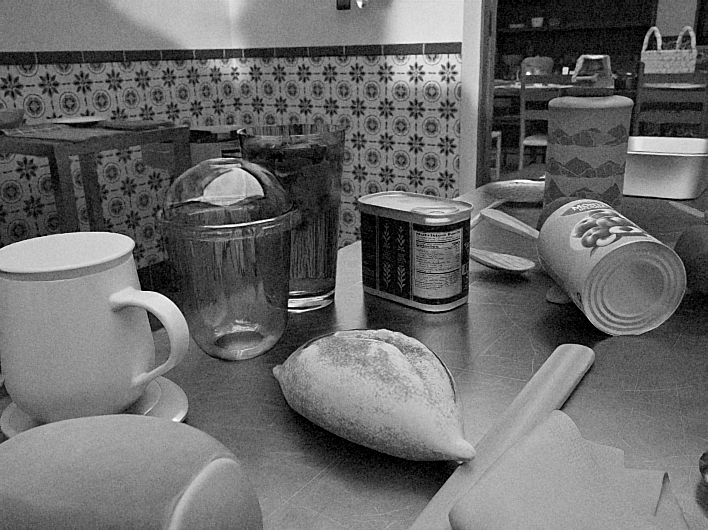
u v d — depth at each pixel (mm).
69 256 370
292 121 3331
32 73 2566
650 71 4640
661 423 392
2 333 371
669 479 330
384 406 350
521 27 7142
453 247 547
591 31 6976
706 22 6397
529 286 616
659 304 502
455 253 551
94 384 372
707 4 6245
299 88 3255
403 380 355
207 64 3284
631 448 368
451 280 555
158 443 273
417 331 525
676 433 382
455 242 547
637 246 483
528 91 4444
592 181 753
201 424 403
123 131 2050
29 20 2539
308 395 379
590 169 750
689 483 339
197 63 3230
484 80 2974
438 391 354
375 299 595
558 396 409
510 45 7455
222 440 386
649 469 332
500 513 281
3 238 2563
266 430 394
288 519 320
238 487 255
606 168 750
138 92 2973
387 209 561
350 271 671
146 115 3026
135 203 3045
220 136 2945
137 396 402
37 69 2579
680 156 902
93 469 260
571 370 441
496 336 513
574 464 310
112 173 2921
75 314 361
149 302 367
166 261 3243
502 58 7288
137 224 3071
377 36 2968
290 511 325
